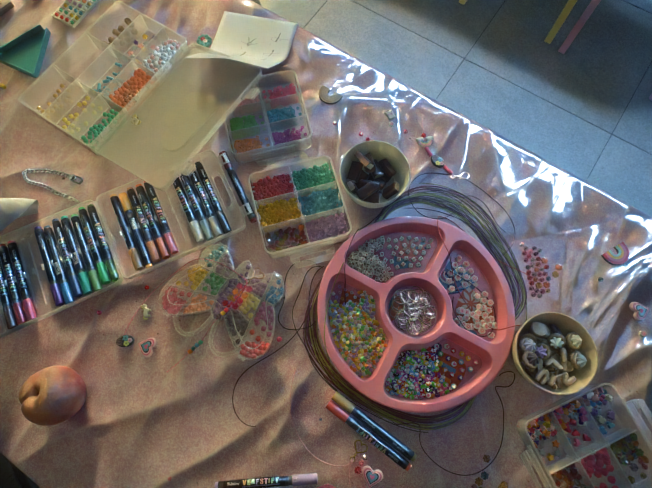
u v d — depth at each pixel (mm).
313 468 635
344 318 681
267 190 748
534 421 629
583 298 705
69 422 657
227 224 736
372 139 797
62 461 641
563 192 762
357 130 803
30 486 1122
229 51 853
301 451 641
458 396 634
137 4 897
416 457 638
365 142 734
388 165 746
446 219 749
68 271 713
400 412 652
